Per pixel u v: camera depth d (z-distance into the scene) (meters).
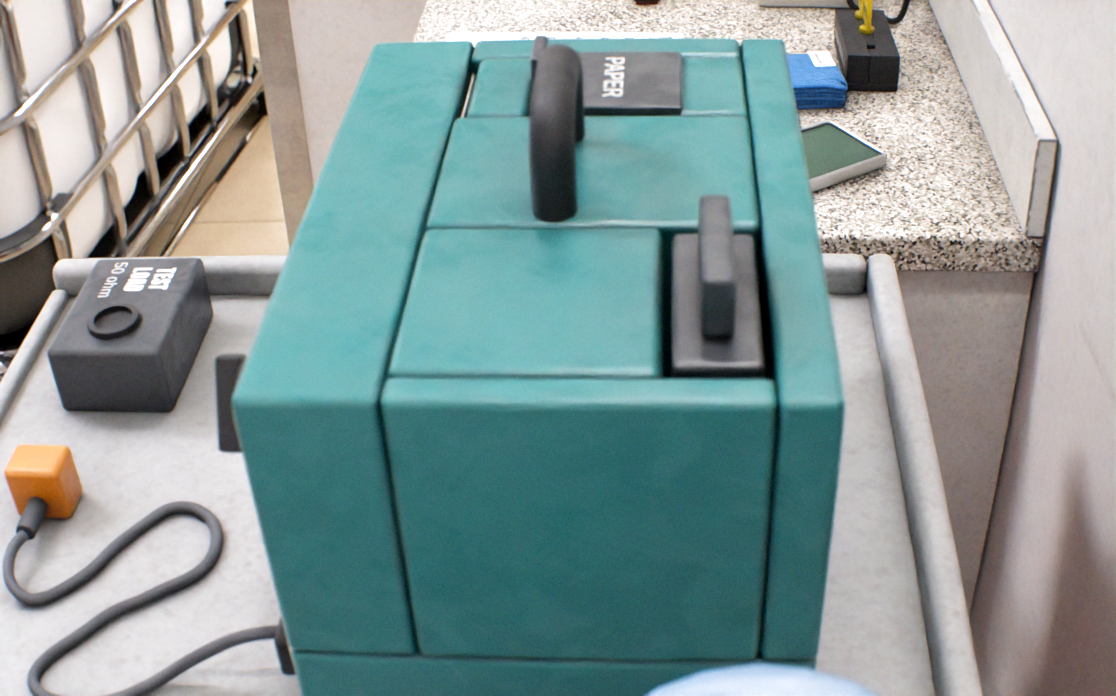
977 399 1.087
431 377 0.504
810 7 1.323
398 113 0.665
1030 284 1.021
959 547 1.179
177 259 0.867
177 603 0.694
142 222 2.656
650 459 0.498
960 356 1.064
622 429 0.491
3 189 2.181
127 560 0.719
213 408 0.820
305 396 0.496
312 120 1.743
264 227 2.842
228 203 2.929
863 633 0.660
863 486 0.743
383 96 0.681
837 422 0.484
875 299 0.848
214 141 2.908
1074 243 0.914
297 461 0.510
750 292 0.534
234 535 0.733
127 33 2.486
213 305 0.905
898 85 1.186
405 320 0.530
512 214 0.586
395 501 0.520
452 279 0.550
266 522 0.529
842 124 1.130
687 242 0.564
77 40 2.322
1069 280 0.928
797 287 0.536
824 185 1.044
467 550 0.530
